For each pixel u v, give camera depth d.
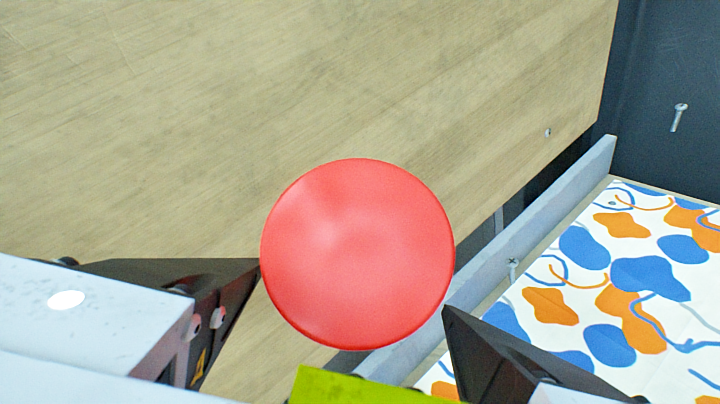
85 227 0.167
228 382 0.268
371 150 0.258
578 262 0.456
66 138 0.149
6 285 0.058
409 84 0.254
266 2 0.174
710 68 0.492
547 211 0.466
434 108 0.280
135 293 0.064
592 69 0.419
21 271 0.062
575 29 0.359
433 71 0.263
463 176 0.347
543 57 0.345
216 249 0.215
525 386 0.075
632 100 0.601
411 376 0.413
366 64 0.224
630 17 0.511
